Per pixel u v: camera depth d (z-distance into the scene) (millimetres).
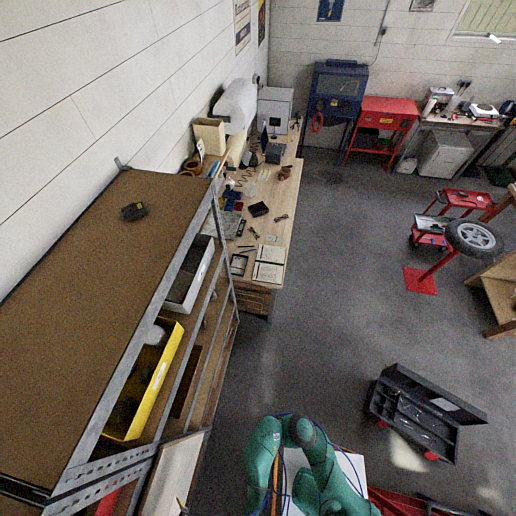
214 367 1631
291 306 2465
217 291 1539
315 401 1969
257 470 790
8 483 433
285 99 2736
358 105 3117
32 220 657
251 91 1790
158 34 1029
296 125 3170
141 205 792
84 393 492
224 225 1907
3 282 614
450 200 2324
